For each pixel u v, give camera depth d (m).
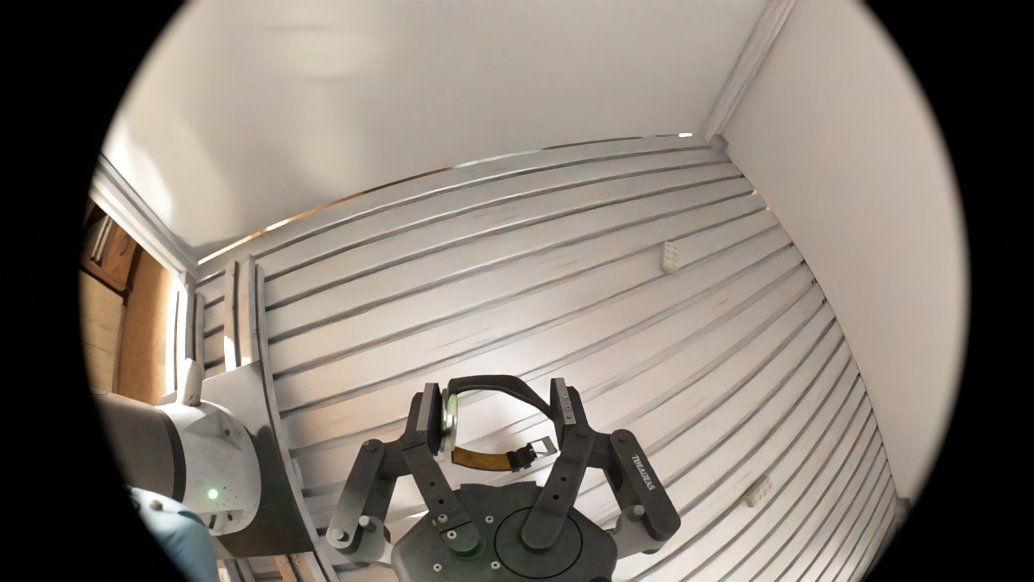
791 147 0.416
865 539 0.225
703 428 0.312
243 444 0.188
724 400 0.336
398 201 0.397
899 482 0.259
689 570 0.232
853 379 0.365
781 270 0.441
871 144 0.265
